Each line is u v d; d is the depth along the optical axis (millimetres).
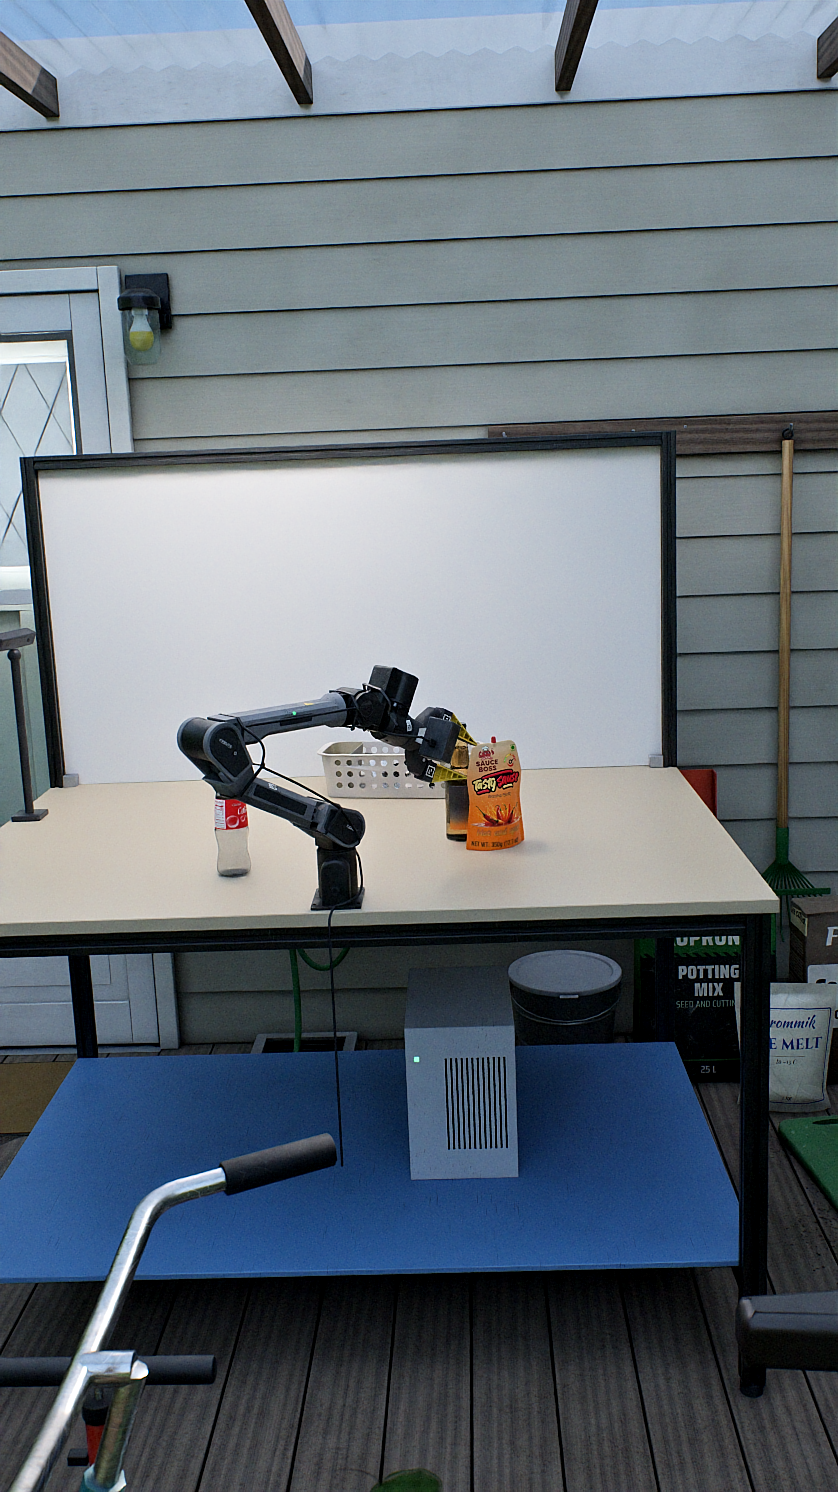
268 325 3357
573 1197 2441
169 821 2677
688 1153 2581
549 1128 2701
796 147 3231
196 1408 2261
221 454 2875
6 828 2673
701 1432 2157
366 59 3224
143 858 2418
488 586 2941
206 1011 3718
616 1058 3009
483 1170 2516
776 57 3193
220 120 3268
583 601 2944
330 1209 2433
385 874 2262
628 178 3262
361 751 2890
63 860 2426
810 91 3212
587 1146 2623
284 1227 2380
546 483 2896
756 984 2102
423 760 2223
